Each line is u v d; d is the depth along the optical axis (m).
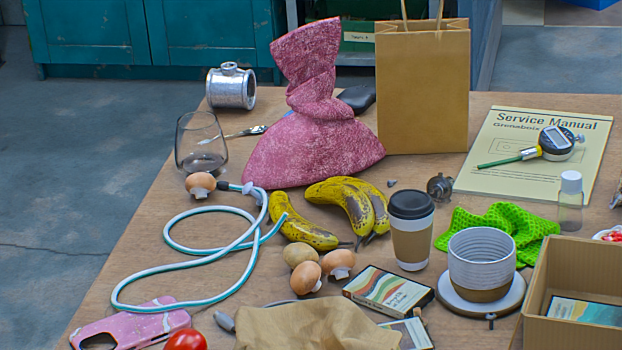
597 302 1.561
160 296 1.674
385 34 1.865
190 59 4.109
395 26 1.879
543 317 1.432
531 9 4.560
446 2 4.350
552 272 1.607
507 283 1.584
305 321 1.533
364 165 1.929
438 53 1.878
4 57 4.508
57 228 3.400
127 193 3.546
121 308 1.628
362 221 1.736
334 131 1.884
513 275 1.591
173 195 1.916
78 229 3.387
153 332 1.580
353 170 1.917
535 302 1.514
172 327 1.588
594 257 1.574
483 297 1.583
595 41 4.262
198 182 1.872
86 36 4.150
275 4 4.005
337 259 1.652
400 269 1.691
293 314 1.538
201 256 1.755
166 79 4.227
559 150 1.894
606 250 1.563
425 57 1.882
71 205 3.508
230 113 2.159
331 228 1.797
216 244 1.781
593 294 1.602
